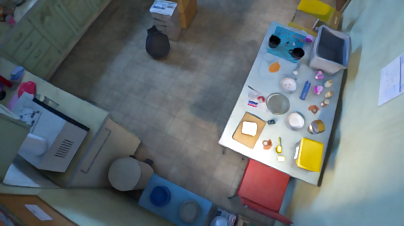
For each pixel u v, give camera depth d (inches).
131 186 65.36
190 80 102.14
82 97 99.33
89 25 114.15
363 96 54.46
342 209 43.90
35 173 48.61
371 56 57.18
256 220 80.61
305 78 68.98
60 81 102.61
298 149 56.59
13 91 61.52
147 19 115.81
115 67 104.98
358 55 66.38
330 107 65.35
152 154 89.81
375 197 35.45
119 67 104.95
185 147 90.80
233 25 113.85
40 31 85.09
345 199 44.49
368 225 33.85
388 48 48.99
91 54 108.03
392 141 36.90
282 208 79.10
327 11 78.84
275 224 78.43
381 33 54.90
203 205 68.34
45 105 48.22
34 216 29.27
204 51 107.95
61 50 100.90
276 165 59.29
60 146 47.59
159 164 88.35
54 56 98.26
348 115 59.12
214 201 83.23
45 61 94.31
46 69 96.70
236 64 105.17
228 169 87.53
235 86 100.91
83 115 58.49
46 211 33.42
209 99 98.61
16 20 72.97
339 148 56.93
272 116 64.39
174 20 99.31
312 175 58.18
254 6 118.93
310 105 65.57
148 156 89.52
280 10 118.02
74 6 96.82
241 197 62.97
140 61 106.07
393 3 50.98
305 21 115.31
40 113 47.25
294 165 58.30
